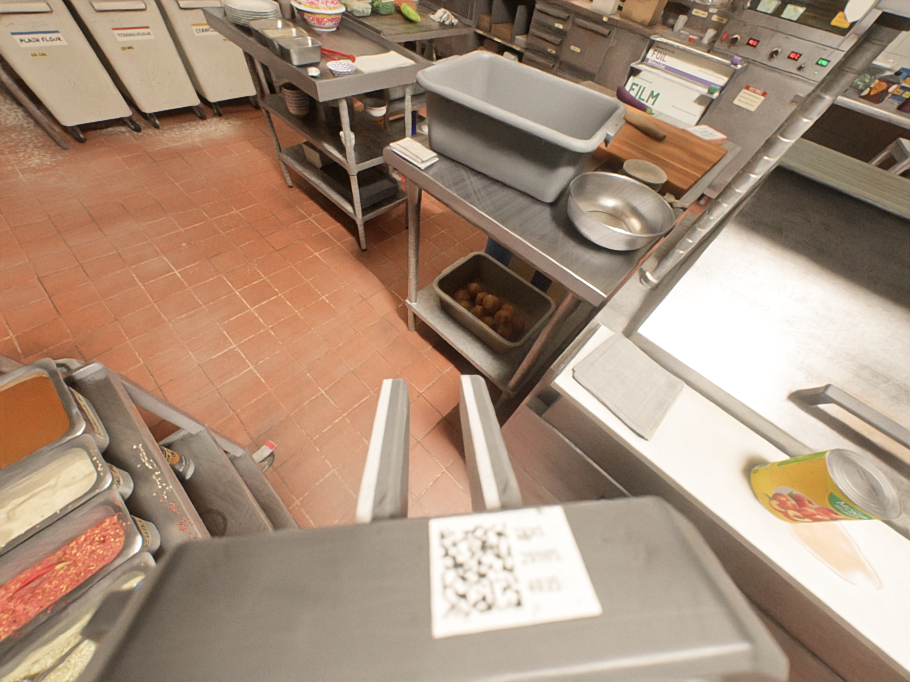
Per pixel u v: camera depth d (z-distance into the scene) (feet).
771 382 1.634
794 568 1.300
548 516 0.193
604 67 8.944
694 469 1.480
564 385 1.642
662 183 2.767
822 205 1.887
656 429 1.552
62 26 5.942
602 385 1.639
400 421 0.321
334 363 4.876
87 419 1.581
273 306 5.318
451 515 0.193
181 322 4.925
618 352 1.777
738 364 1.682
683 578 0.168
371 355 5.041
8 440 1.388
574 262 2.319
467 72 3.007
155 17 6.631
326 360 4.887
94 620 0.182
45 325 4.610
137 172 6.767
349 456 4.157
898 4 1.085
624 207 2.726
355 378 4.780
